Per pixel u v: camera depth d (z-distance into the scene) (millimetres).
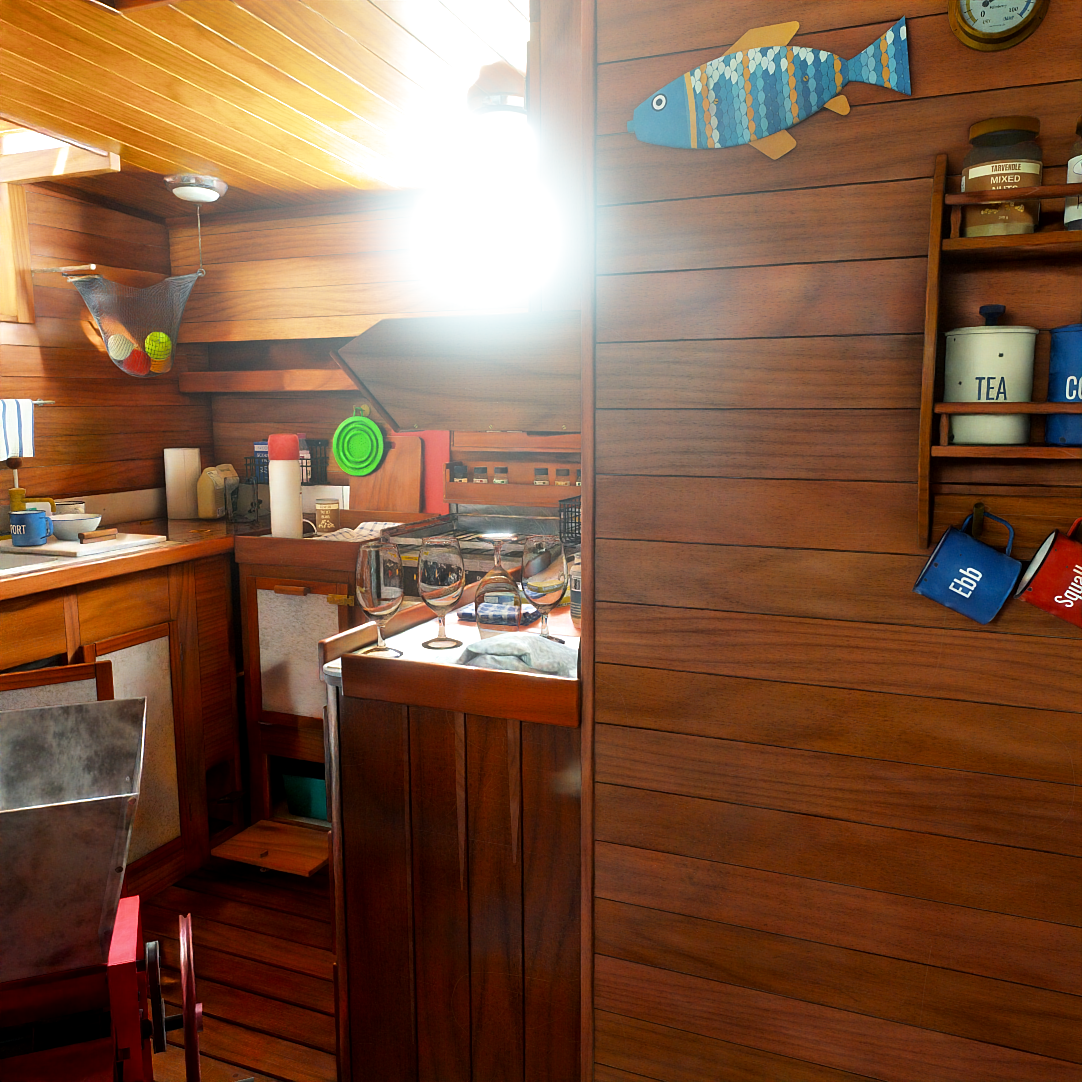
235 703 2988
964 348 1067
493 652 1480
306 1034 2124
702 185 1243
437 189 2909
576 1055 1493
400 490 3269
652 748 1374
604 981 1454
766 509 1267
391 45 1907
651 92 1253
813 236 1200
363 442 3311
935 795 1232
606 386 1329
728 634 1309
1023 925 1211
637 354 1306
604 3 1261
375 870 1597
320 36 1874
